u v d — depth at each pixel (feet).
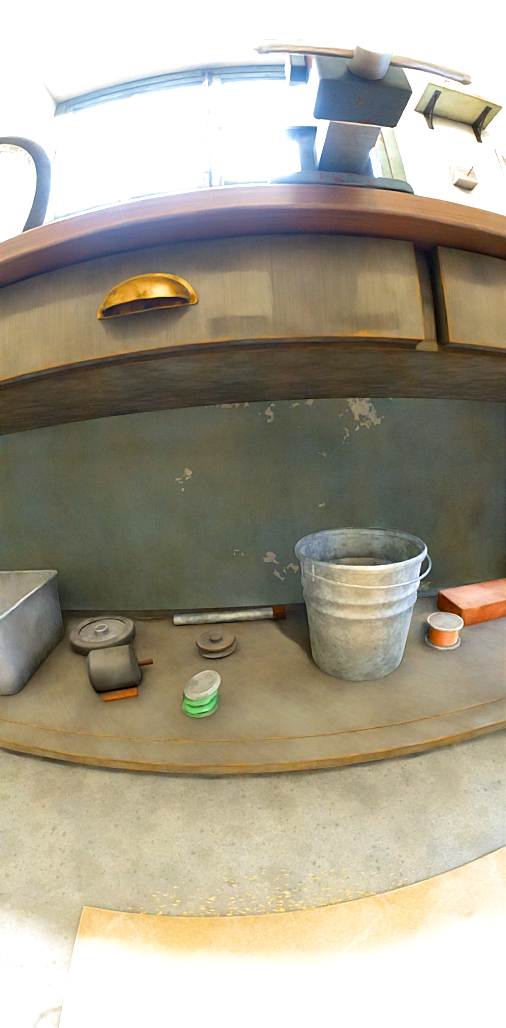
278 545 3.220
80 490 3.074
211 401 2.443
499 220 0.795
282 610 2.822
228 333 1.017
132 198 2.953
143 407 2.370
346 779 1.900
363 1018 0.446
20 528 3.136
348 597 1.839
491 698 1.629
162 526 3.161
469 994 0.421
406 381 1.822
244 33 1.851
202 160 2.776
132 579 3.264
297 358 1.246
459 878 1.055
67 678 2.067
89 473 3.043
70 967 0.606
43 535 3.156
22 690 1.882
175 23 1.715
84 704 1.827
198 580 3.276
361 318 1.012
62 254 0.874
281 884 1.224
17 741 1.443
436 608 2.761
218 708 1.843
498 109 1.795
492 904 0.843
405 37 1.787
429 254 1.042
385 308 1.004
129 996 0.535
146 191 2.922
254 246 0.954
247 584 3.293
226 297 0.991
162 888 1.177
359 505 3.158
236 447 3.030
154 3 1.489
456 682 1.832
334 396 2.560
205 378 1.531
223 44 1.971
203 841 1.498
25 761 1.922
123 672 1.888
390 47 0.328
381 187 0.786
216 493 3.109
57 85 2.031
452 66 1.914
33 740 1.475
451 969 0.582
